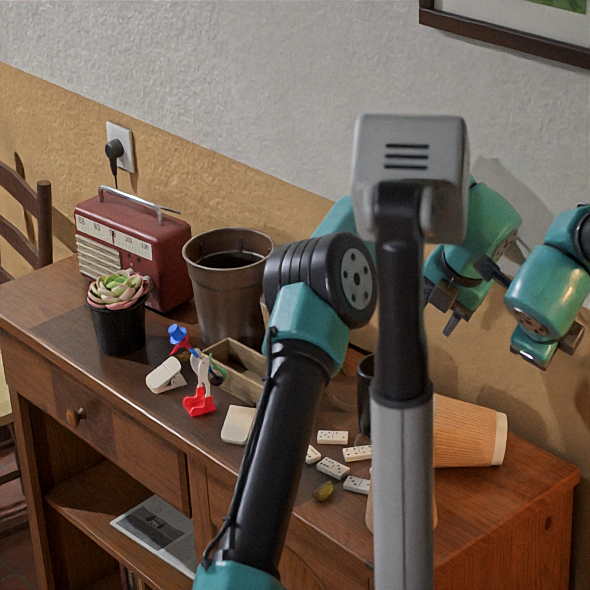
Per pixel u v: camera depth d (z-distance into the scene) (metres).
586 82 1.843
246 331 2.397
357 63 2.186
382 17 2.108
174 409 2.266
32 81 3.035
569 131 1.894
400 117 1.091
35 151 3.129
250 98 2.435
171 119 2.653
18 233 3.091
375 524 1.178
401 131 1.088
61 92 2.950
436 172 1.074
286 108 2.365
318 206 2.383
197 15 2.479
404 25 2.077
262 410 1.547
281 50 2.325
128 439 2.383
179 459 2.266
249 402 2.259
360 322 1.624
